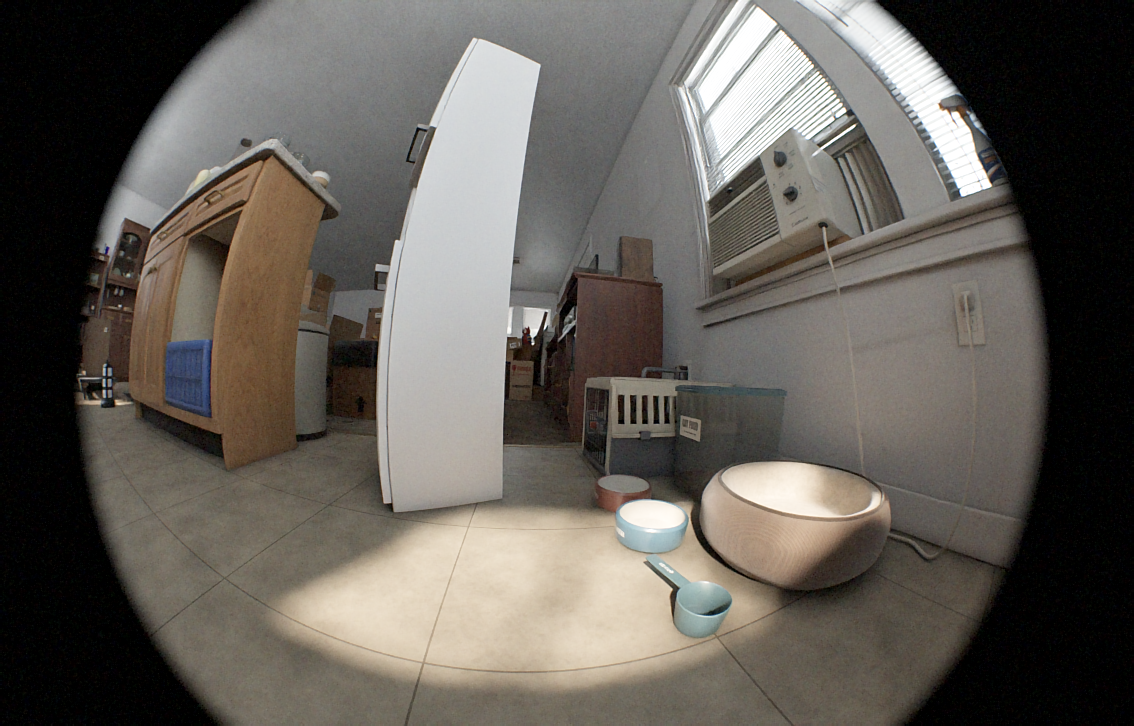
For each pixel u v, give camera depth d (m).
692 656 0.186
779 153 0.455
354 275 5.340
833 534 0.216
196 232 0.321
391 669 0.146
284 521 0.318
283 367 0.644
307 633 0.140
